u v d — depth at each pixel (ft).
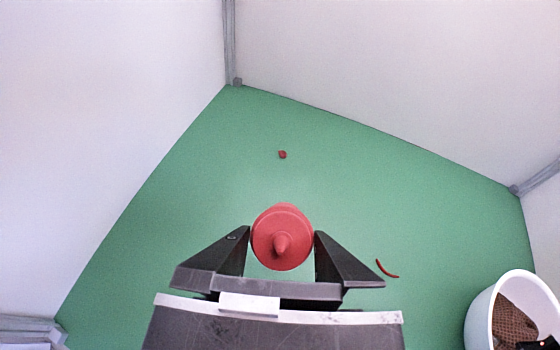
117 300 1.442
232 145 2.337
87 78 1.113
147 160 1.955
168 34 1.591
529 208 2.137
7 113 0.756
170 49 1.688
